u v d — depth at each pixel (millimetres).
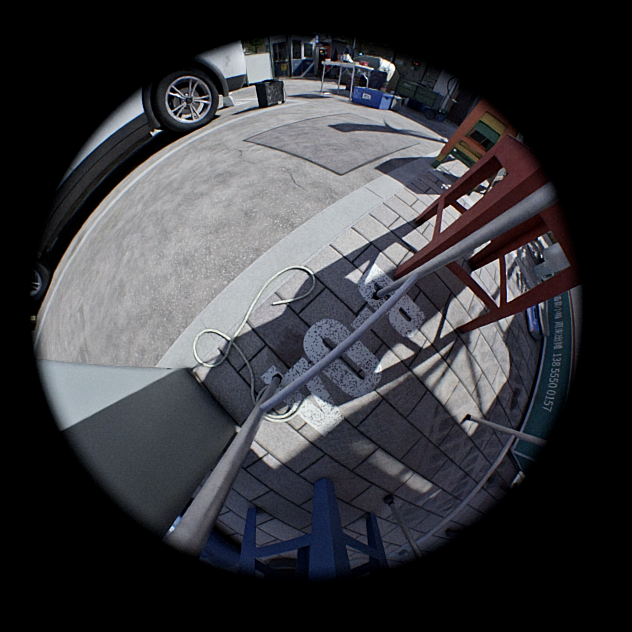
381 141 708
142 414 148
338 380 382
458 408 349
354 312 424
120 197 626
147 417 152
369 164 604
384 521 242
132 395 157
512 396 335
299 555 166
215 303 423
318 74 3071
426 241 491
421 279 452
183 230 493
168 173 630
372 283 443
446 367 385
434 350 399
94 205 675
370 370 387
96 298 424
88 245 521
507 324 417
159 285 438
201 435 218
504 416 316
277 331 410
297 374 385
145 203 563
